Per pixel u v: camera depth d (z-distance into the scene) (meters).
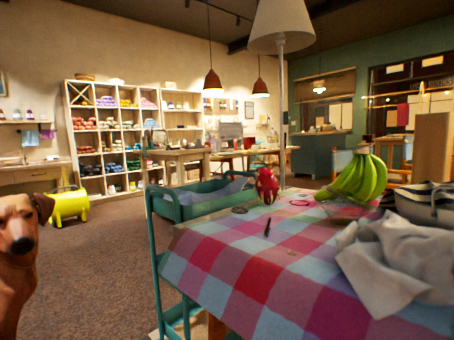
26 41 3.378
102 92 4.051
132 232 2.682
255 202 0.901
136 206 3.703
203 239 0.601
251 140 3.549
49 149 3.649
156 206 0.995
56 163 3.129
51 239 2.607
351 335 0.328
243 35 5.230
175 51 4.874
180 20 4.404
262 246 0.540
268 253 0.502
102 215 3.348
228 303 0.462
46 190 3.666
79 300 1.581
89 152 3.755
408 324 0.309
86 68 3.880
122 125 4.067
